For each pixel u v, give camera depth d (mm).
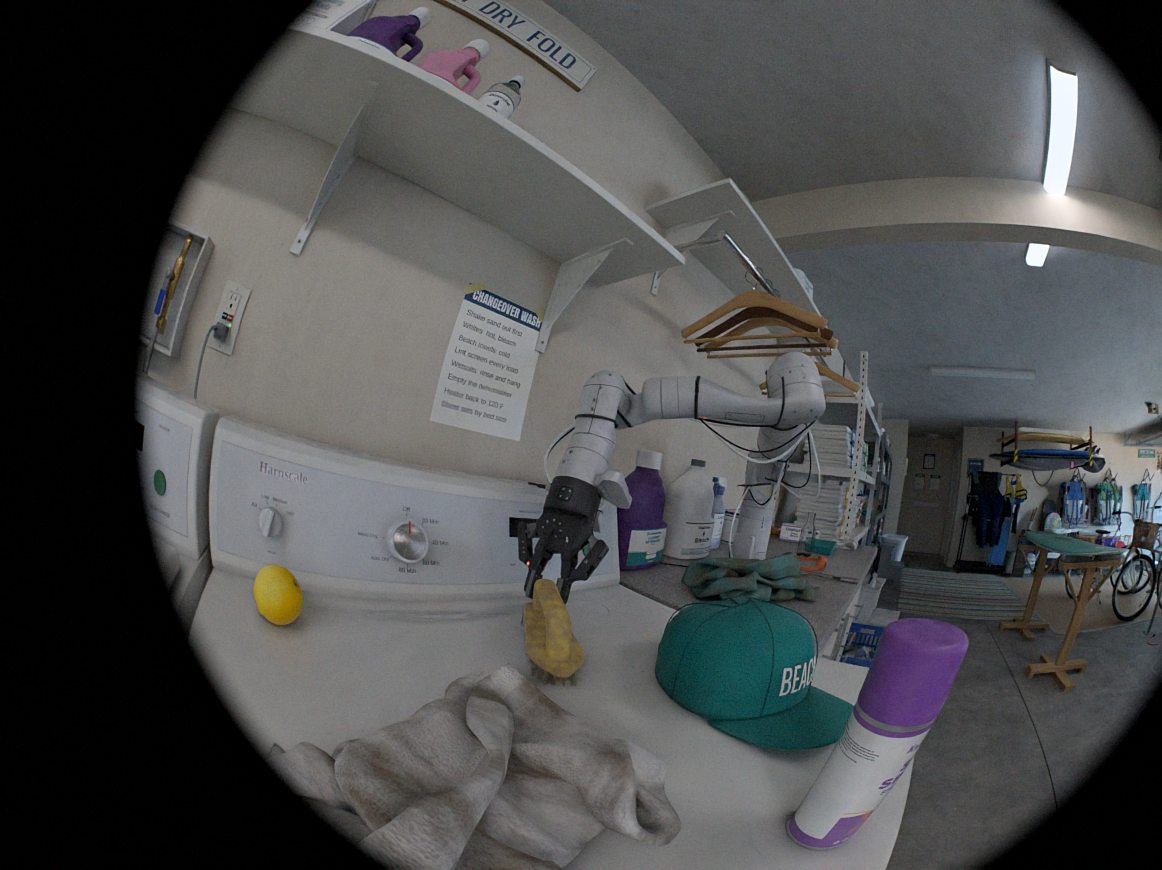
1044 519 3471
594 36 677
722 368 1386
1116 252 493
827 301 2318
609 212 565
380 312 447
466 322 597
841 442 1776
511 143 388
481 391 635
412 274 489
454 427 589
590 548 423
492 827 56
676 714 261
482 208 552
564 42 615
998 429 4458
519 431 712
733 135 1124
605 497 496
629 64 813
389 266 447
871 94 748
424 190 468
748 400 546
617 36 684
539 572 412
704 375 1285
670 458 1143
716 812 127
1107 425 2628
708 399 554
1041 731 412
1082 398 2281
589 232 634
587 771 120
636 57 781
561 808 100
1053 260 1023
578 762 125
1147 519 1740
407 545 326
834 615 592
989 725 693
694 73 841
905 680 109
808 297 1340
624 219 583
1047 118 396
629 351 976
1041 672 861
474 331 613
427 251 506
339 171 294
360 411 429
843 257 1780
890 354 2926
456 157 400
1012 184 772
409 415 511
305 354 331
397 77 197
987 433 4579
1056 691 623
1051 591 2243
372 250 411
